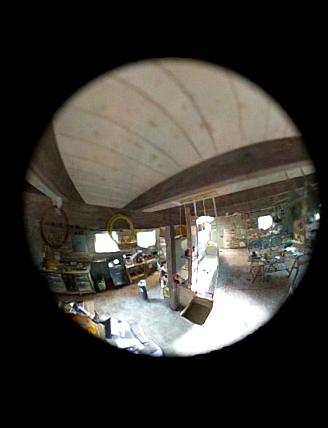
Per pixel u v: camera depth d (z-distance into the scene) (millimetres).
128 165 400
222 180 318
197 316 448
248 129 131
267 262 783
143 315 621
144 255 2905
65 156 130
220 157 325
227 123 151
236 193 867
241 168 250
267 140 117
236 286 1082
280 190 377
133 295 1232
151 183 657
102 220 575
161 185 628
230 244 4114
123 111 109
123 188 682
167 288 1359
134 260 2301
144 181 613
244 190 784
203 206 1207
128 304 851
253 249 2693
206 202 1180
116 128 165
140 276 2169
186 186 461
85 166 279
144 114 143
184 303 968
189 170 459
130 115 133
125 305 787
